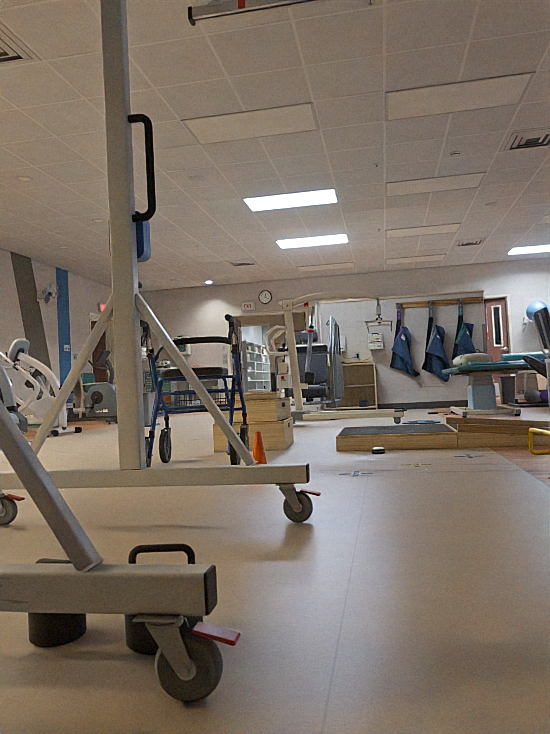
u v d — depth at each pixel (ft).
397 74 16.229
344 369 30.553
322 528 6.197
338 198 26.853
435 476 9.116
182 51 14.611
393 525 6.173
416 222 31.660
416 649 3.315
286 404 14.985
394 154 21.969
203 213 28.115
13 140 19.150
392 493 7.921
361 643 3.426
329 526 6.269
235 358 11.851
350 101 17.652
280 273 44.050
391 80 16.538
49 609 2.955
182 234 31.697
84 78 15.626
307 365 21.972
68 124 18.220
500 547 5.192
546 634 3.421
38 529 6.827
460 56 15.479
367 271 45.034
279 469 6.507
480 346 29.421
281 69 15.663
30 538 6.408
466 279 44.057
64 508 3.039
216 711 2.781
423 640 3.424
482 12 13.652
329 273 45.042
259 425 14.036
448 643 3.369
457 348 29.460
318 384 27.879
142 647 3.420
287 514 6.514
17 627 3.927
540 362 26.697
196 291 47.849
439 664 3.128
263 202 26.807
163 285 46.599
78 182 23.193
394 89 17.053
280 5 11.263
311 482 9.141
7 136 18.837
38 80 15.610
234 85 16.378
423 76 16.407
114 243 6.933
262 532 6.156
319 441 15.601
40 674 3.243
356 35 14.307
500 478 8.651
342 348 30.149
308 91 16.922
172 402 46.038
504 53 15.441
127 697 2.950
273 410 13.978
